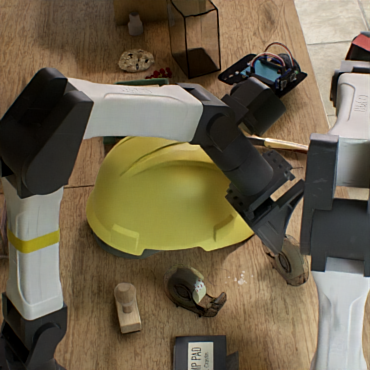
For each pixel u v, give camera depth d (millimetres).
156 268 1473
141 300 1424
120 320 1368
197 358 1312
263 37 1962
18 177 1078
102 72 1905
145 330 1379
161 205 1411
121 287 1349
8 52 1988
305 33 3551
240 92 1278
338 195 1573
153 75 1855
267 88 1266
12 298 1221
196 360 1310
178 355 1319
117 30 2025
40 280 1189
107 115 1111
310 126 1721
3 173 1121
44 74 1099
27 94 1101
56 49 1984
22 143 1075
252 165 1298
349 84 1081
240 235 1500
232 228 1495
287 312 1386
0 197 1630
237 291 1424
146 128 1163
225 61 1904
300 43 1935
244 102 1266
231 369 1286
